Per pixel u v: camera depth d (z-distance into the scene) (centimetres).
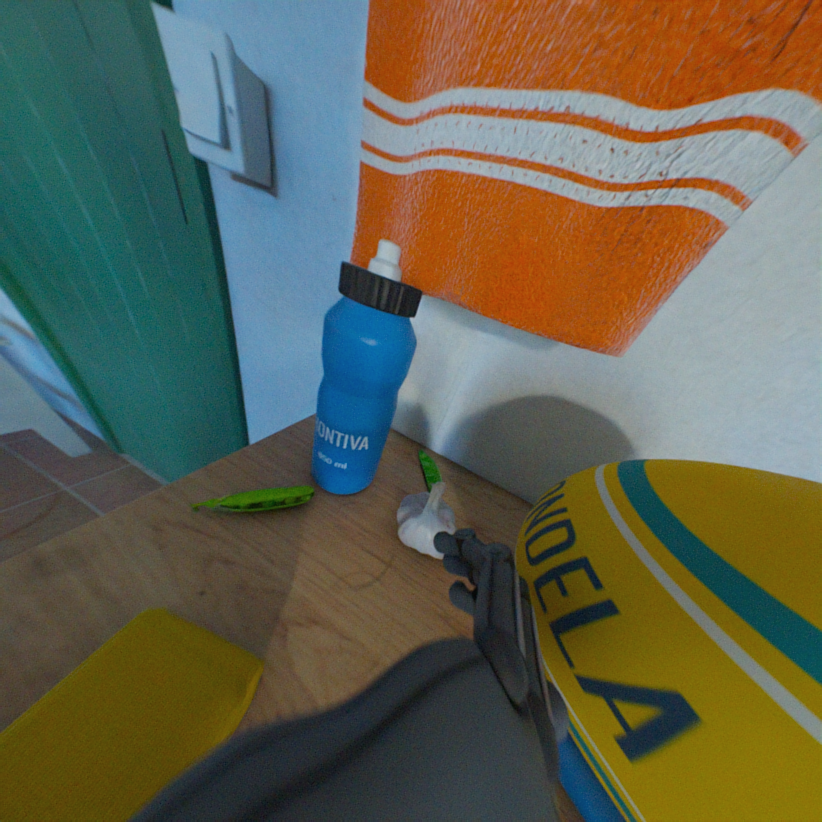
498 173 13.7
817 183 15.0
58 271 55.7
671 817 7.9
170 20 21.7
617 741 8.7
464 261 16.1
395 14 14.0
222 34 20.5
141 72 28.7
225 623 13.7
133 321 53.2
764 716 6.6
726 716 6.9
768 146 10.8
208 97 22.4
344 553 18.6
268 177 26.7
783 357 17.9
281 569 16.5
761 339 17.9
